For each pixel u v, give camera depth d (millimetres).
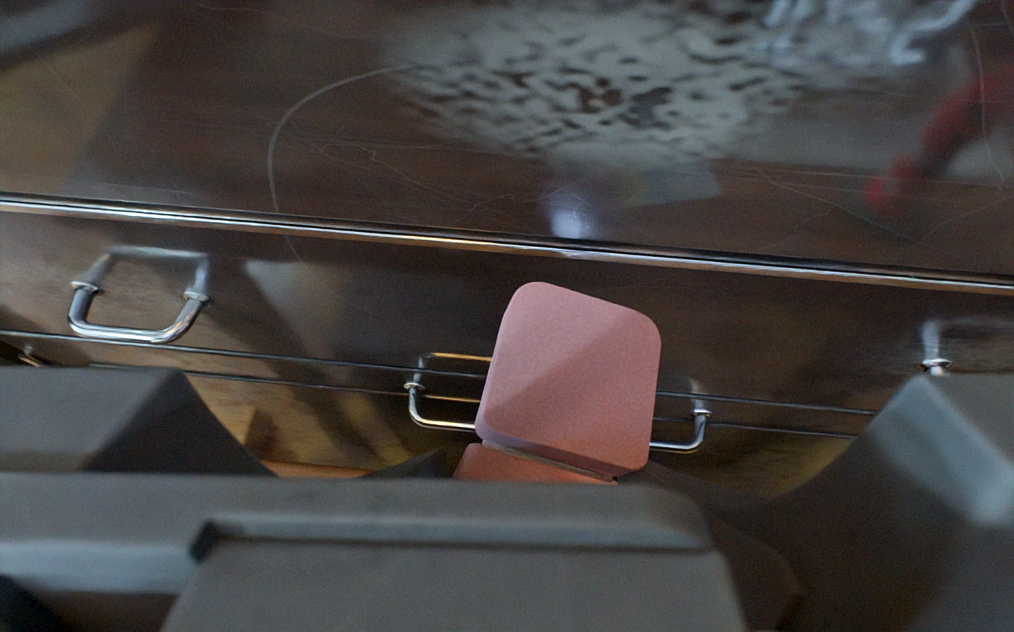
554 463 133
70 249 261
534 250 221
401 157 183
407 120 168
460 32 140
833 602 51
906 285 217
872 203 180
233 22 144
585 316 135
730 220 194
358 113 167
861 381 305
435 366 349
